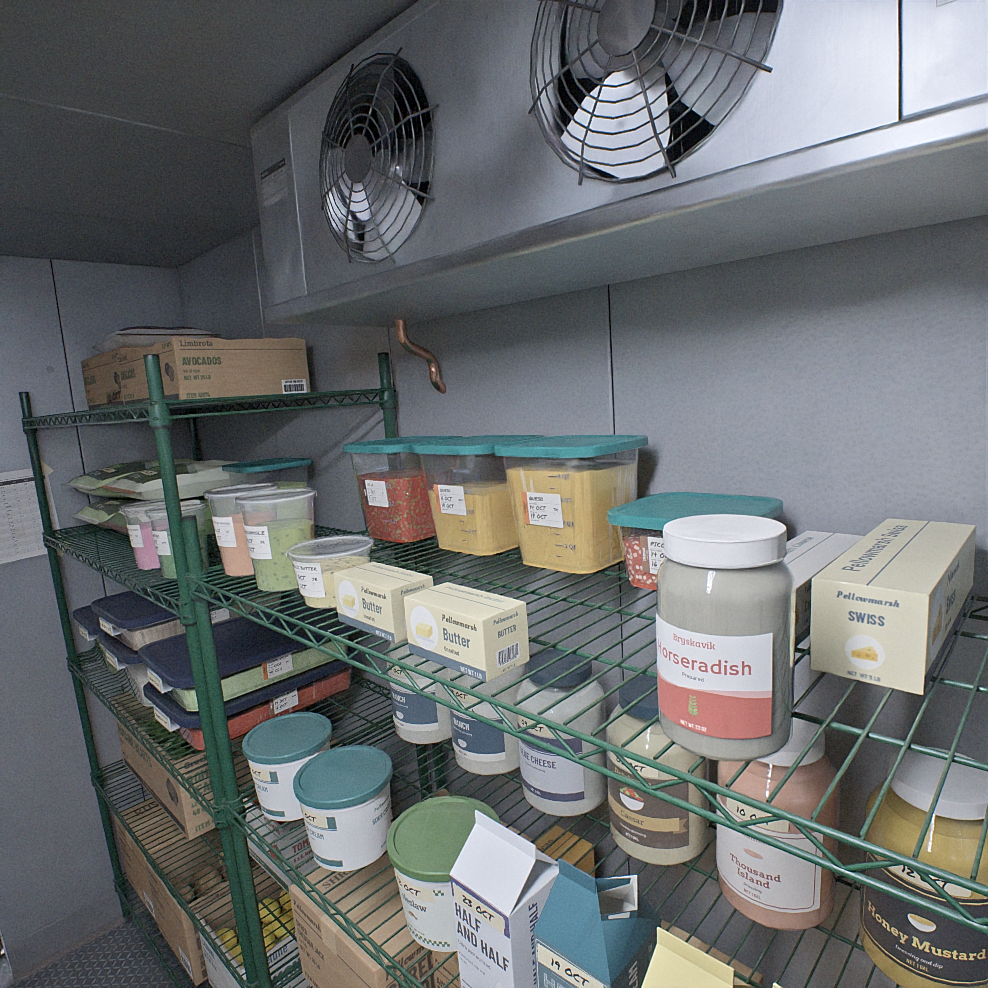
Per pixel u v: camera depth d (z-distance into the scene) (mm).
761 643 425
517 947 652
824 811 768
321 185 973
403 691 1288
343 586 772
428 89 800
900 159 469
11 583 1936
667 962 537
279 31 864
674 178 599
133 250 1953
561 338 1125
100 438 2094
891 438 795
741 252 795
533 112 696
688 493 943
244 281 1896
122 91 987
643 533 865
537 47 665
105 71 924
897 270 759
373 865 1266
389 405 1425
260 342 1528
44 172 1280
